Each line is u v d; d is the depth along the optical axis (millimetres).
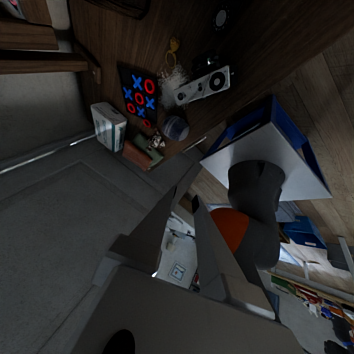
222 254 71
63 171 668
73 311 515
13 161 525
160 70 274
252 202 409
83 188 683
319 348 2240
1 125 391
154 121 396
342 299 1010
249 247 278
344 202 1036
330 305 1054
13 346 419
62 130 591
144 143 475
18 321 439
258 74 203
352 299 1002
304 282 1236
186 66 244
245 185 445
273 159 465
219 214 354
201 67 191
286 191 543
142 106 369
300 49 166
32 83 355
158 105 345
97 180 737
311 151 671
